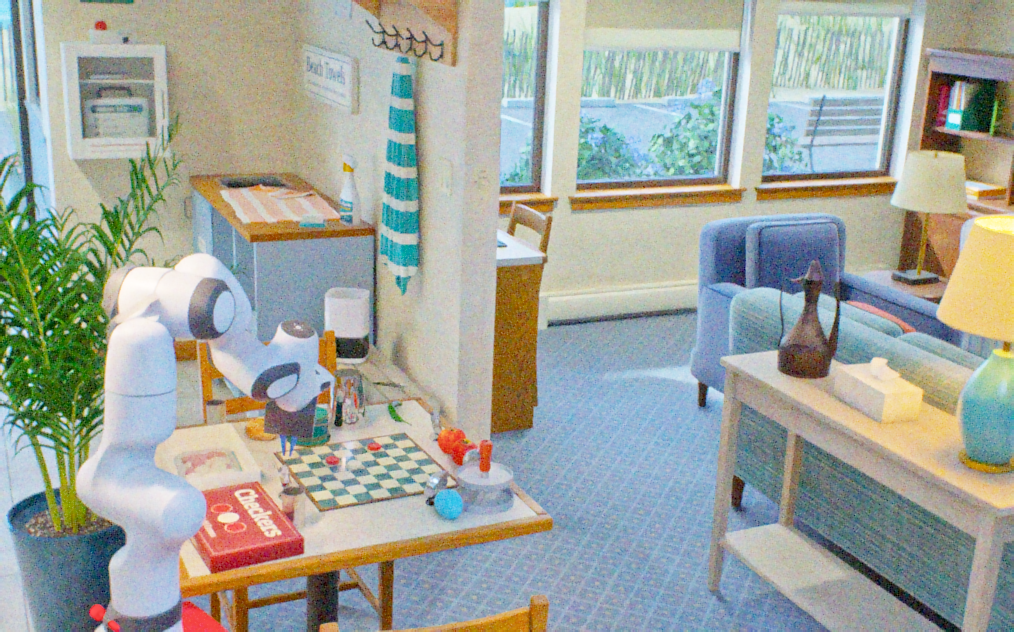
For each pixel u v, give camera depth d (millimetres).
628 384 5616
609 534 4128
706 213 6710
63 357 3123
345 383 2964
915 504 3423
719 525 3708
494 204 3803
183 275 1939
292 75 5518
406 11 4020
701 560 3974
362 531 2473
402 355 4438
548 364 5848
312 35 5168
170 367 1896
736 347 4121
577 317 6474
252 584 2296
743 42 6588
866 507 3636
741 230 5126
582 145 8753
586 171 8703
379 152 4475
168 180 3340
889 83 7197
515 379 4935
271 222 4563
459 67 3692
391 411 3072
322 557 2358
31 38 6353
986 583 2724
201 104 5385
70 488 3390
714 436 5034
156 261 5504
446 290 3963
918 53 7020
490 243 3838
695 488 4522
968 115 6893
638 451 4845
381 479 2709
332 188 5093
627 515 4277
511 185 6275
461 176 3748
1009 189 6591
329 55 4854
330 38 4926
